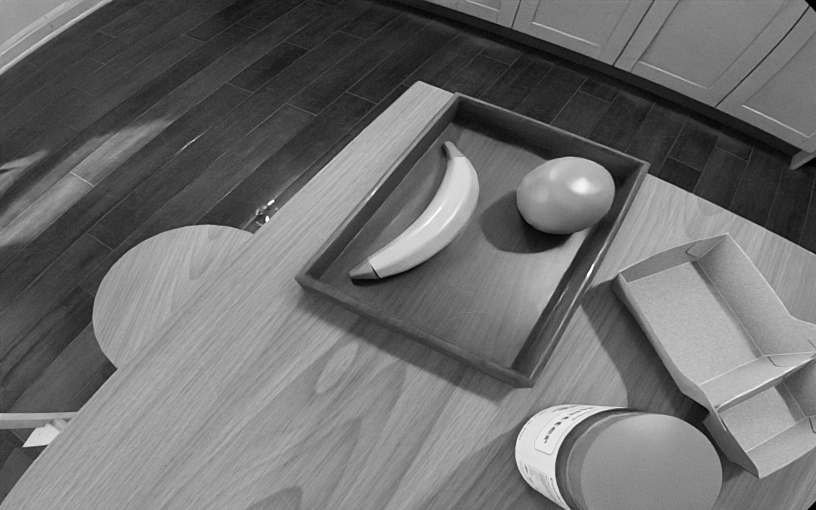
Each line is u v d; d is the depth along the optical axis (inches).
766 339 12.67
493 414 12.23
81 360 41.13
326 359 12.86
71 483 11.14
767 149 53.53
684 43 45.90
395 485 11.40
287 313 13.45
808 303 13.66
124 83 57.38
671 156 52.50
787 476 11.21
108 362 41.12
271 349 12.97
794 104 44.41
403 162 14.37
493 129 16.37
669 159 52.29
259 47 60.22
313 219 14.88
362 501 11.21
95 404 12.16
